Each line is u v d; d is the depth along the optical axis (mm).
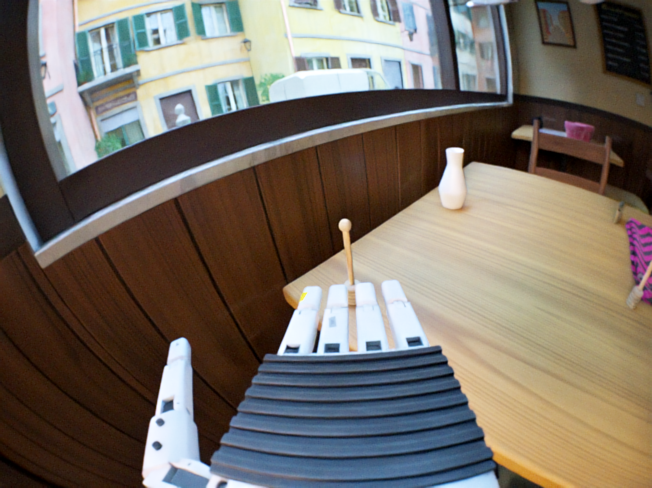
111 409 255
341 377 78
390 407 59
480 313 227
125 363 264
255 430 56
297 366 85
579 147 542
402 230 405
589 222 291
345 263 357
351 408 61
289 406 66
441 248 342
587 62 715
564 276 223
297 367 84
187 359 129
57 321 189
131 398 278
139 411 291
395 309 136
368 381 72
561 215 336
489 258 297
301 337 121
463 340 206
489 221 376
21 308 150
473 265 294
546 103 1206
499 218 377
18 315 147
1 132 108
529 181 491
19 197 149
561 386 121
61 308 192
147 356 286
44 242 191
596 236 255
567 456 66
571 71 879
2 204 118
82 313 213
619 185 887
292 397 68
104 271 225
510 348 179
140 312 267
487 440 117
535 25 901
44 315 175
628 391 64
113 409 258
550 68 1019
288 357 91
